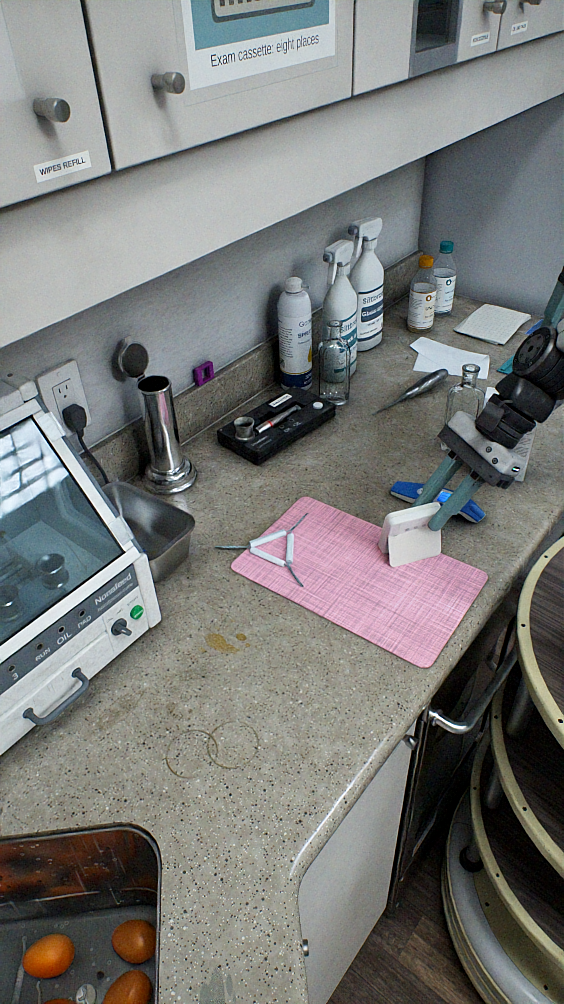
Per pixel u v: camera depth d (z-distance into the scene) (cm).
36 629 75.7
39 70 48.8
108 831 73.6
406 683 85.4
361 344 149.6
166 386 109.4
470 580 97.9
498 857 113.2
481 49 94.9
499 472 89.4
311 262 139.6
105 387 109.4
